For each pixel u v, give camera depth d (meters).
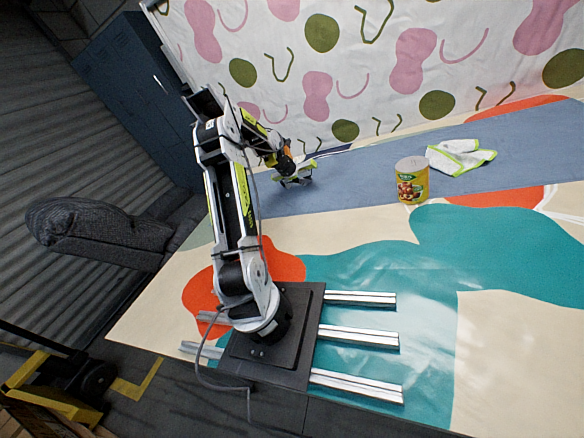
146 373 1.341
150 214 1.715
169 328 0.537
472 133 0.686
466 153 0.573
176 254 0.802
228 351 0.388
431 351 0.314
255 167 1.210
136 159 2.240
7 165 1.489
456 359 0.298
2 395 1.196
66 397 1.231
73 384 1.226
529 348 0.279
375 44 0.722
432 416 0.266
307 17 0.716
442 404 0.271
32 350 1.455
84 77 1.800
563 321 0.286
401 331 0.348
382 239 0.502
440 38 0.675
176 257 0.786
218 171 0.401
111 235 1.005
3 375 1.407
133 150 2.232
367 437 0.790
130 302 1.971
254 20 0.755
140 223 1.169
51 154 1.687
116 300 1.948
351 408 0.867
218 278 0.331
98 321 1.820
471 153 0.610
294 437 0.864
